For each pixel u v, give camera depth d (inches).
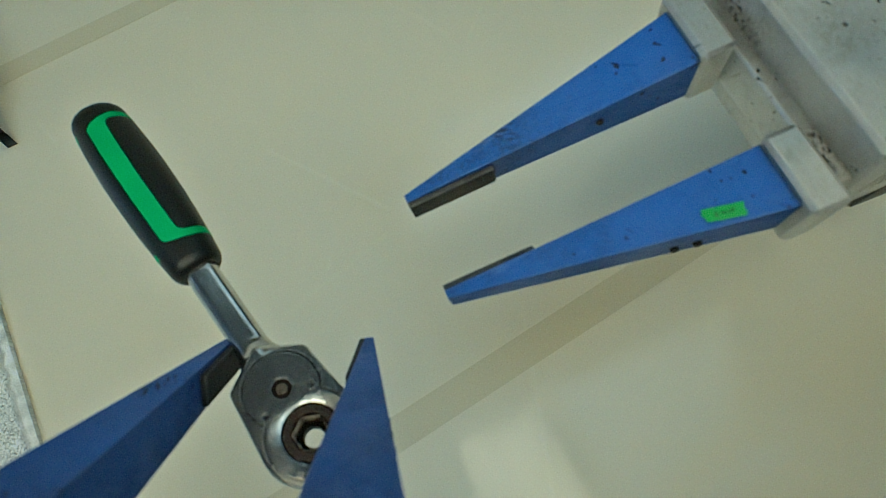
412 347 13.80
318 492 4.22
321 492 4.22
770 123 7.12
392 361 13.71
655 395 13.04
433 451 12.93
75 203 15.87
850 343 13.15
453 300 7.21
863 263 13.79
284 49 17.30
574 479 12.53
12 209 15.94
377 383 6.27
